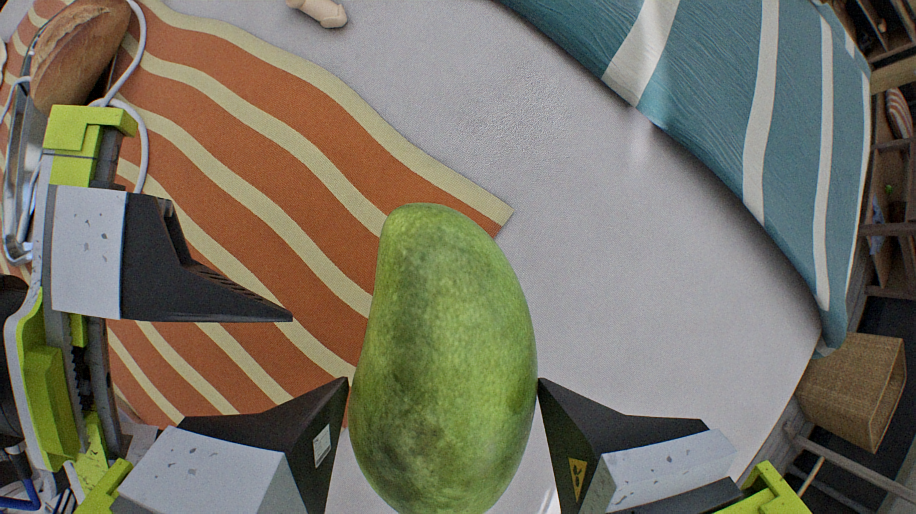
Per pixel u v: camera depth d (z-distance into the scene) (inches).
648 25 9.66
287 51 9.43
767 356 11.07
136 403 9.24
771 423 11.30
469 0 9.78
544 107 10.06
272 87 9.34
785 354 11.19
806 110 10.88
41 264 2.46
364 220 9.71
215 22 9.04
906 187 32.49
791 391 11.40
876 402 20.34
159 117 9.05
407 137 9.81
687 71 9.93
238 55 9.19
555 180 10.15
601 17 9.14
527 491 10.40
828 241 10.81
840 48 11.33
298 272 9.62
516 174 10.06
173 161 9.18
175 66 9.00
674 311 10.58
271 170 9.47
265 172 9.46
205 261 9.39
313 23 9.45
